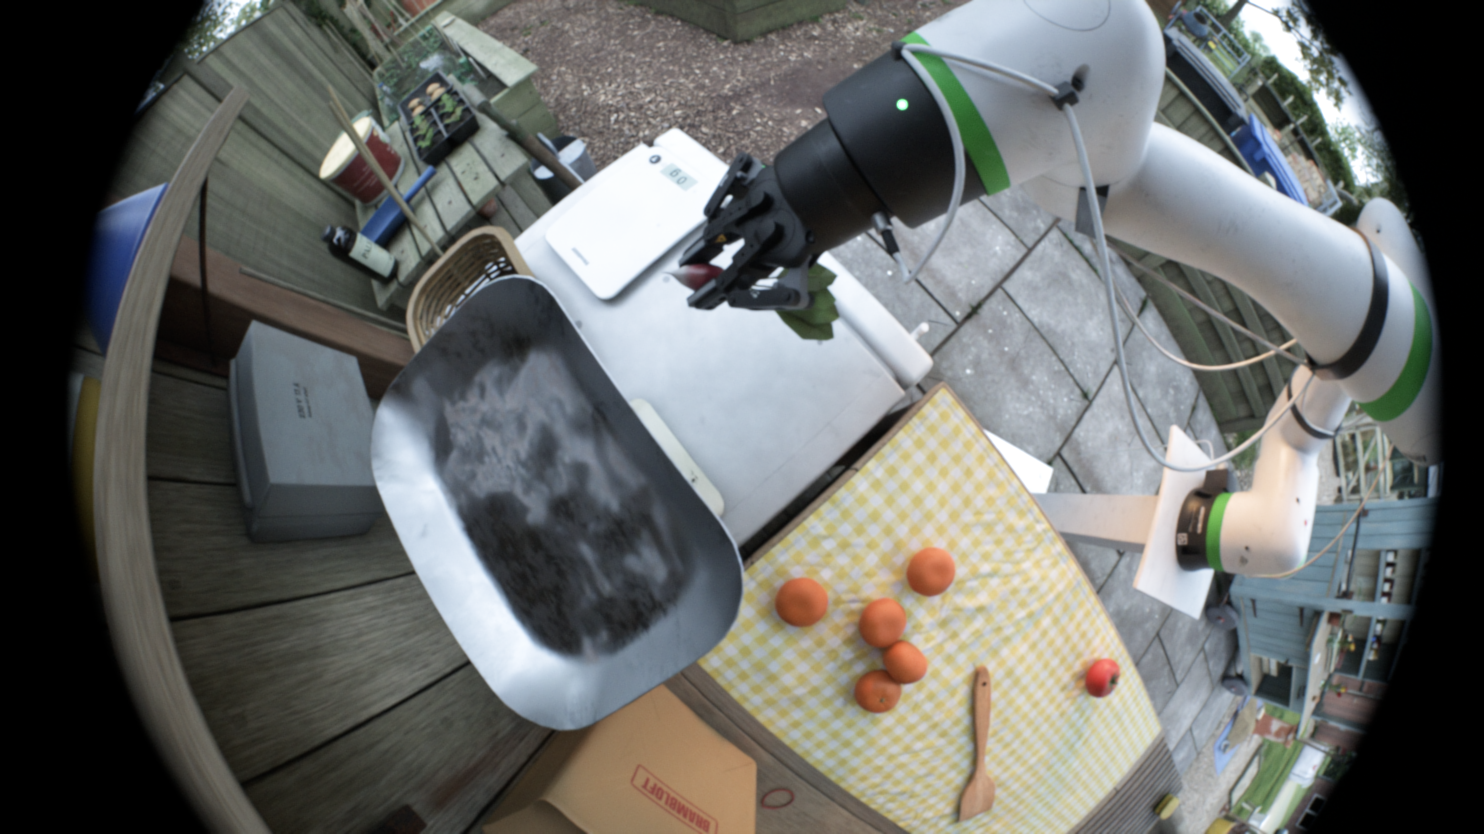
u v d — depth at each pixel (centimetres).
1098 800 30.6
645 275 47.4
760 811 34.5
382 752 13.7
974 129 13.1
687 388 45.2
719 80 156.2
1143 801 28.7
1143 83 7.6
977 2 10.1
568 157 119.9
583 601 22.1
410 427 22.0
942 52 11.2
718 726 36.7
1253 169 56.3
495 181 59.1
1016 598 38.0
